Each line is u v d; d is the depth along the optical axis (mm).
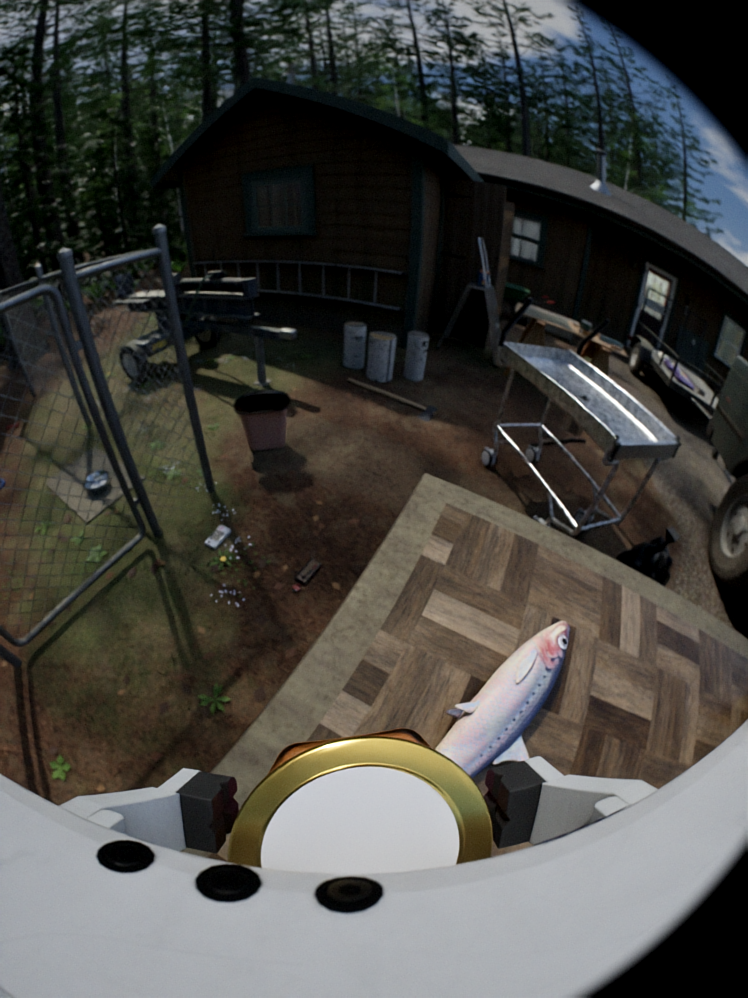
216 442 2316
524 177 3731
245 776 205
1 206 2801
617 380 3185
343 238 2994
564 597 276
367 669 258
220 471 2097
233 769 209
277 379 2943
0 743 961
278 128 2380
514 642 255
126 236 8005
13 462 2391
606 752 160
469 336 3496
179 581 1560
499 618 274
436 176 2384
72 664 1261
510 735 182
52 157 14769
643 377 3441
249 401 1874
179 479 2070
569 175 3851
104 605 1474
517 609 277
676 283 2935
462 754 182
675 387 2360
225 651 1314
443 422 2369
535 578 297
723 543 1067
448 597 296
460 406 2532
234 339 3800
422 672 250
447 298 3442
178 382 3056
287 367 3118
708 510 1497
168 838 57
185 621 1414
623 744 157
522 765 58
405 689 242
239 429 2410
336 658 269
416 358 2711
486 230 2582
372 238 2823
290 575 1556
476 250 2815
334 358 3233
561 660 205
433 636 271
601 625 245
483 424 2345
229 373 3102
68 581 1571
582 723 187
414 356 2711
